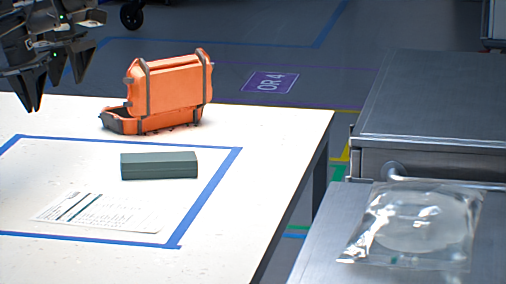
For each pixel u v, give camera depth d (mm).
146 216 2985
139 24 8333
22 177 3229
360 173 2870
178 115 3626
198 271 2695
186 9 9004
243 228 2922
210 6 9102
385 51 7932
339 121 6564
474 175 2820
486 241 2273
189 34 8307
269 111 3781
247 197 3109
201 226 2931
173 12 8911
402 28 8515
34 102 3025
